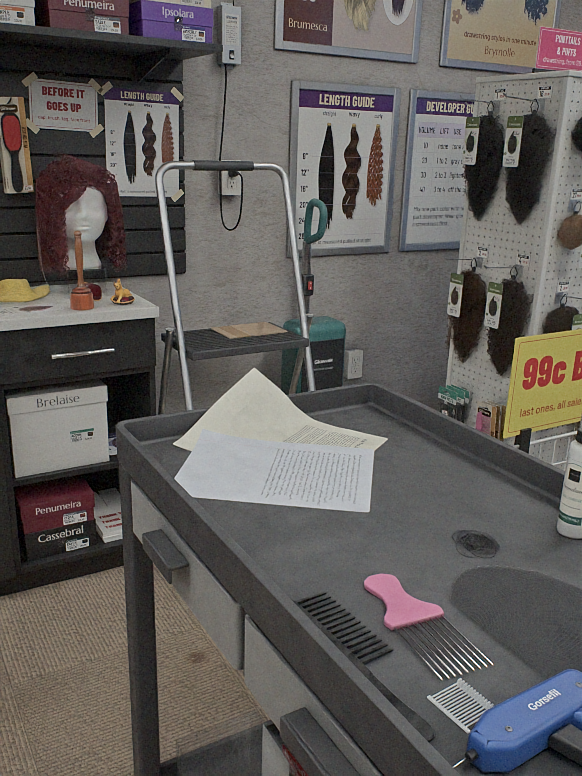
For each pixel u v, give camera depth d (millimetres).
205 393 2761
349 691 619
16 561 2138
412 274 3085
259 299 2758
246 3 2413
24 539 2164
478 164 2329
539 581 832
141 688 1266
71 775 1592
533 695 613
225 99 2445
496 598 795
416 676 677
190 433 1194
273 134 2594
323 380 2765
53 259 2079
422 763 540
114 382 2507
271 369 2875
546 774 575
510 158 2173
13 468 2101
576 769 580
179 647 2003
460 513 981
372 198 2870
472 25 2866
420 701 646
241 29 2429
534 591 813
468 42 2880
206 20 2067
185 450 1154
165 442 1182
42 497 2185
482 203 2380
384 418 1316
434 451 1179
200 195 2526
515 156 2156
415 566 854
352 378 3037
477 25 2878
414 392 3287
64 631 2054
